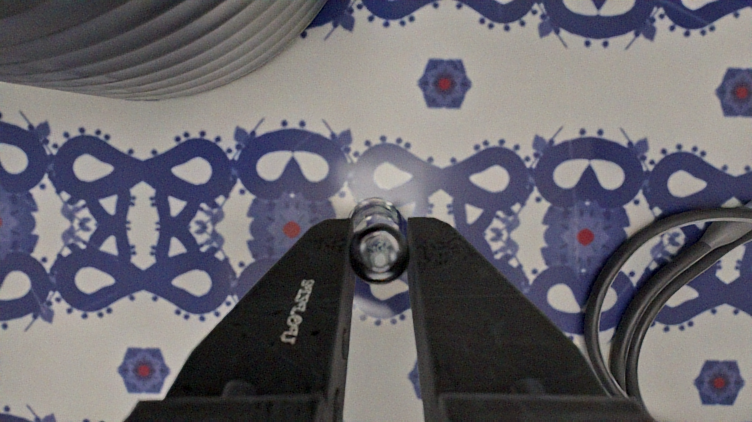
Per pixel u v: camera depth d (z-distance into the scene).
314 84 0.196
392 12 0.195
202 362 0.072
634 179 0.201
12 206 0.198
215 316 0.203
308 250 0.106
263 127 0.197
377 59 0.196
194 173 0.198
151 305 0.202
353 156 0.199
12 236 0.199
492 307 0.082
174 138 0.197
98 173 0.198
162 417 0.055
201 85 0.170
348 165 0.199
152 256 0.200
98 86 0.138
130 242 0.200
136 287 0.201
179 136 0.197
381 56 0.196
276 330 0.079
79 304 0.201
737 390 0.208
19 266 0.200
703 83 0.198
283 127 0.197
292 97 0.197
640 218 0.202
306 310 0.084
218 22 0.119
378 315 0.203
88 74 0.120
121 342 0.203
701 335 0.206
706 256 0.197
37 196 0.198
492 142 0.199
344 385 0.088
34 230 0.199
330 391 0.065
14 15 0.076
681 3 0.196
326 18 0.195
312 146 0.198
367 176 0.199
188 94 0.181
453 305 0.083
